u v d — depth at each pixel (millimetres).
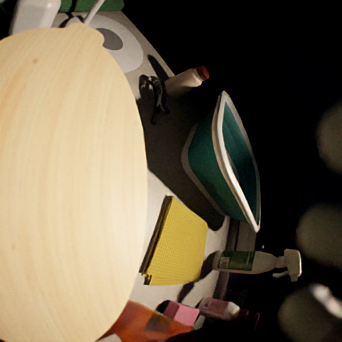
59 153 74
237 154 483
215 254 378
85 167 88
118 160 110
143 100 274
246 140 451
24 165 54
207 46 1197
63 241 64
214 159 250
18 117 52
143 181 125
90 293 64
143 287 185
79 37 85
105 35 192
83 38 89
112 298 74
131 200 112
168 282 216
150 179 252
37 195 59
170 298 218
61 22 126
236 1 709
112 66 116
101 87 105
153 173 261
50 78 69
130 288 88
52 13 68
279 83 1194
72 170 80
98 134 99
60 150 75
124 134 118
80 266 67
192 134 364
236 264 313
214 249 381
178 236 260
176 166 316
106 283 76
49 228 60
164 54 1393
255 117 1626
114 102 114
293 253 247
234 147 467
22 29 54
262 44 968
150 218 234
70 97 83
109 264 83
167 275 215
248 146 465
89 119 94
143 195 122
